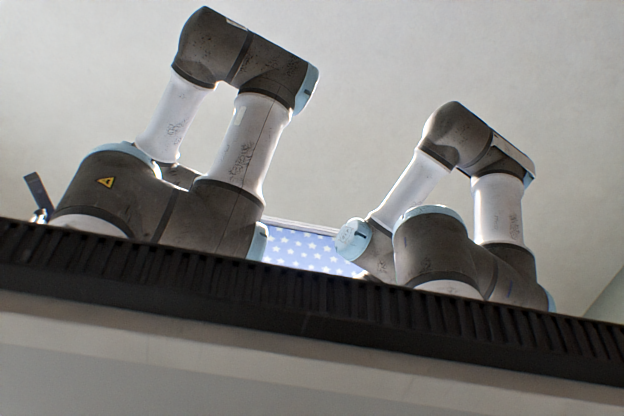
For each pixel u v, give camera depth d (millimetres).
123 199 602
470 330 459
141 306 429
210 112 2380
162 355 449
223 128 2429
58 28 2158
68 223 547
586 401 480
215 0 2076
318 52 2196
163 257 440
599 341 482
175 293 418
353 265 1855
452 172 2551
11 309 424
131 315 443
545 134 2411
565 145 2444
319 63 2226
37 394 562
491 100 2313
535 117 2359
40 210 1296
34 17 2133
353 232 851
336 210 2711
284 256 1816
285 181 2605
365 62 2219
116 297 423
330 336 447
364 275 963
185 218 636
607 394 490
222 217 655
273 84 734
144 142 791
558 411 488
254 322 438
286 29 2140
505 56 2189
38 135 2474
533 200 2643
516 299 697
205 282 431
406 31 2134
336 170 2559
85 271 418
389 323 441
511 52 2178
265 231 685
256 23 2128
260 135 714
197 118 2400
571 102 2310
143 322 441
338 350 462
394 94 2306
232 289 436
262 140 715
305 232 1917
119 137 2471
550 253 2861
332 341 451
